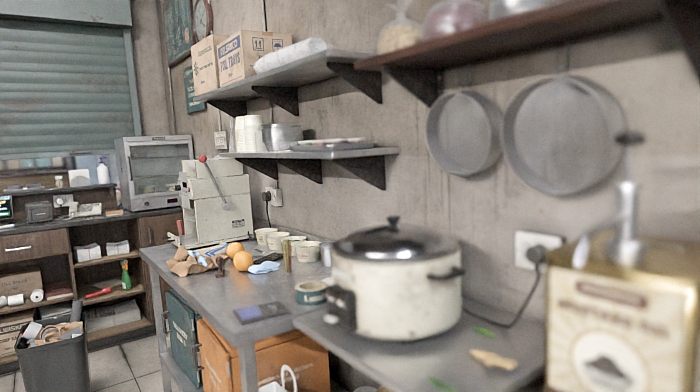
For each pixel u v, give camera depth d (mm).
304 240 2008
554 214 1067
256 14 2254
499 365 900
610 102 893
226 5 2557
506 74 1128
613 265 714
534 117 1044
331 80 1774
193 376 1990
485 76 1180
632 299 697
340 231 1852
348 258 1068
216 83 2120
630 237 728
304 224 2102
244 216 2329
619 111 898
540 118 1067
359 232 1140
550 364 829
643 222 911
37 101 3334
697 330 640
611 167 935
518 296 1178
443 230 1372
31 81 3311
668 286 655
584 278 756
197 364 1964
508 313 1194
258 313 1308
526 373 896
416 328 1009
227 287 1600
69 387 2140
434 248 1039
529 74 1077
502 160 1168
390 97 1498
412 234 1076
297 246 1930
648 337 685
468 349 1007
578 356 782
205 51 2181
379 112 1555
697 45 758
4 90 3222
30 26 3301
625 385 722
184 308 1986
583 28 878
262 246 2207
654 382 686
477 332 1090
